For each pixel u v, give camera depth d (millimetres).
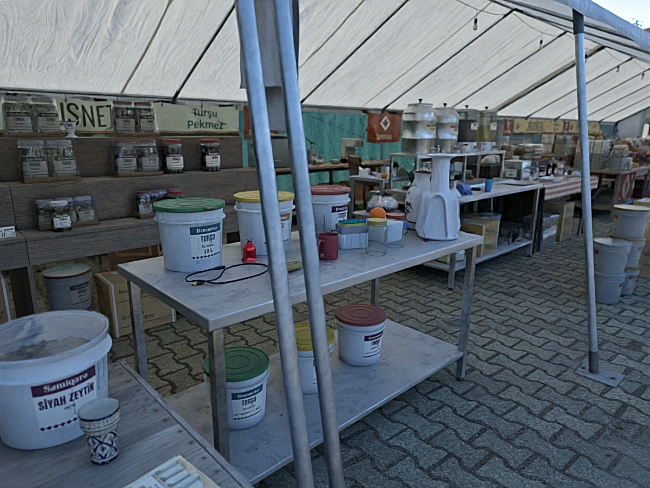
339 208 2080
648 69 11776
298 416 1076
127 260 3798
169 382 2415
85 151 2924
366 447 1930
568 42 8231
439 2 5590
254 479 1514
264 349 2774
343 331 2213
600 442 1976
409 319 3233
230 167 3671
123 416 1117
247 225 1853
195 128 5850
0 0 3547
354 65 6403
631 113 17080
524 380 2459
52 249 2496
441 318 3262
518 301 3593
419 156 3851
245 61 983
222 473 936
